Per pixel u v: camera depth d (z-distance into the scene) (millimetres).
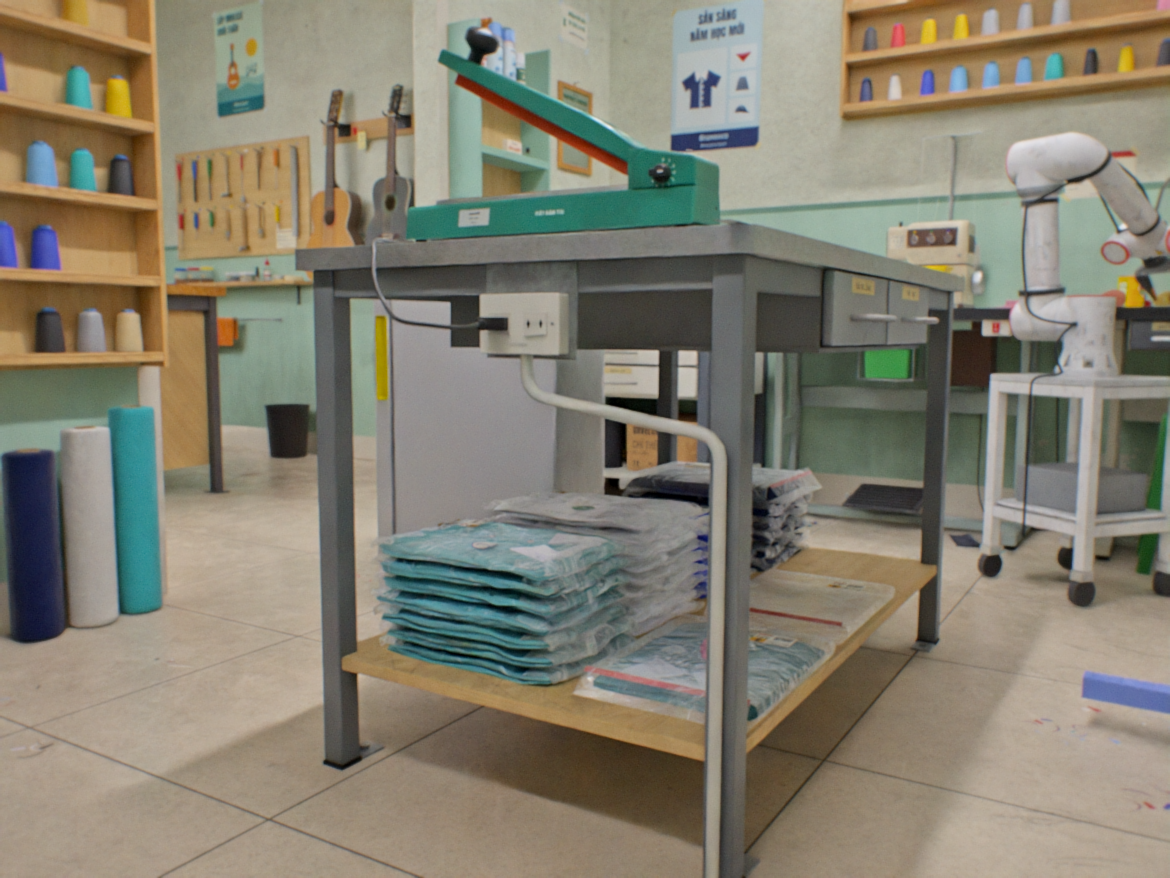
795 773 1519
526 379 1257
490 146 3358
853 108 3650
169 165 5871
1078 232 3381
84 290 2289
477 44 1292
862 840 1319
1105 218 3335
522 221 1256
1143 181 3268
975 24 3485
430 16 3300
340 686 1509
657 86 4160
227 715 1737
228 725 1694
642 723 1258
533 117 1272
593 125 1211
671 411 2430
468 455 2310
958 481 3662
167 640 2155
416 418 2336
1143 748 1617
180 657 2044
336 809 1398
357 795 1441
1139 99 3253
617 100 4265
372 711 1759
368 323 5144
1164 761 1568
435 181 3351
